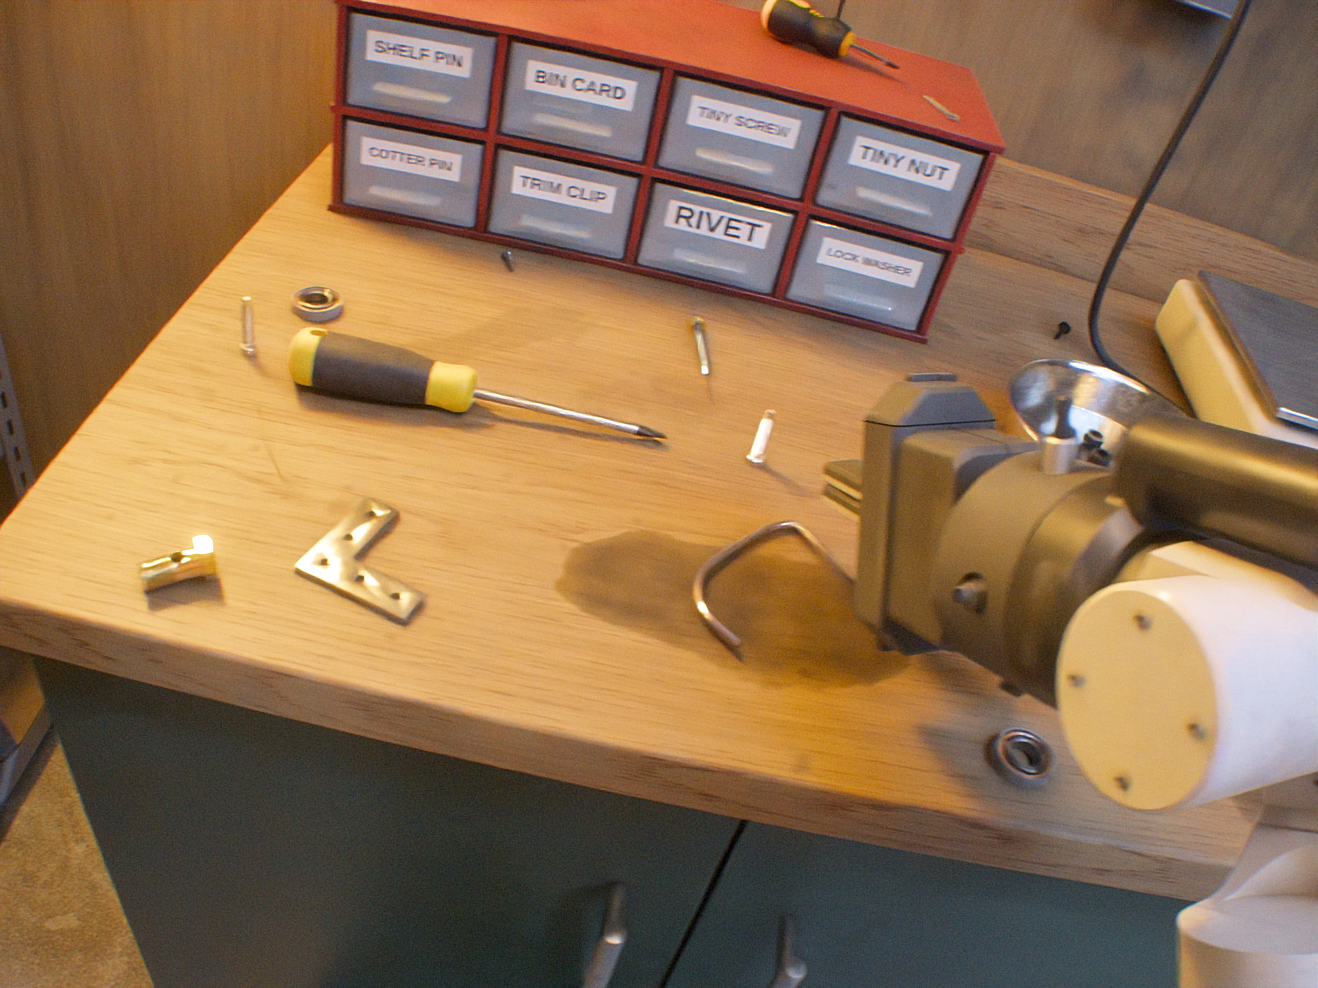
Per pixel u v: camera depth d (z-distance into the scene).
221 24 0.857
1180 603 0.266
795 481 0.614
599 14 0.685
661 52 0.648
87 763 0.556
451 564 0.518
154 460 0.530
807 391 0.683
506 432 0.597
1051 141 0.844
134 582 0.472
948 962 0.584
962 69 0.763
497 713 0.461
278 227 0.713
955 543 0.385
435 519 0.538
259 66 0.881
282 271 0.674
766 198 0.697
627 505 0.572
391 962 0.671
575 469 0.585
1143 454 0.328
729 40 0.694
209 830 0.586
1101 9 0.764
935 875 0.523
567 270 0.736
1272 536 0.286
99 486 0.510
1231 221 0.864
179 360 0.591
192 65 0.885
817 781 0.467
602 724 0.467
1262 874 0.330
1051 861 0.484
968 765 0.488
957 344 0.769
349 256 0.701
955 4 0.780
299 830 0.570
